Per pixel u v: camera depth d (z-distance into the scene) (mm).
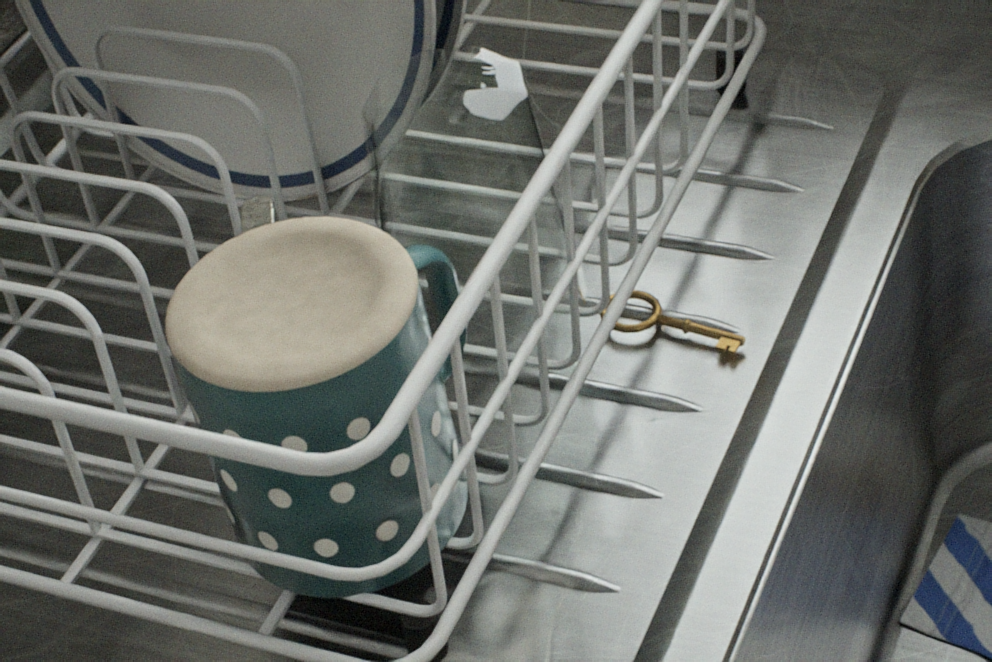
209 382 528
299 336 535
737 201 746
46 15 738
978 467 848
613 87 816
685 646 578
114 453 687
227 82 735
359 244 560
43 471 685
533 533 629
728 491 623
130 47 740
